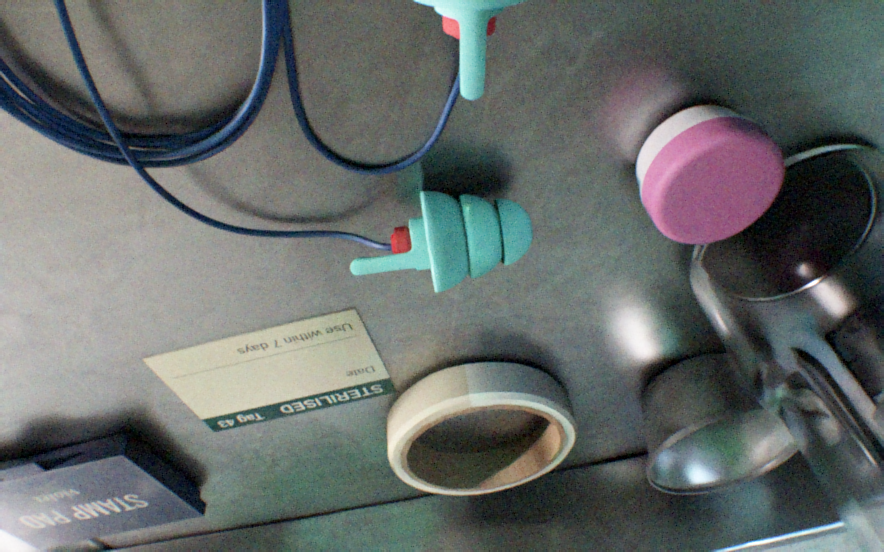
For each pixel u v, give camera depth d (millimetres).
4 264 177
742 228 172
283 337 216
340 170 169
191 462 270
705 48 156
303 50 144
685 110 164
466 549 295
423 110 159
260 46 141
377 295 207
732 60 159
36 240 173
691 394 241
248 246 185
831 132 180
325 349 223
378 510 317
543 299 219
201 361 219
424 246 165
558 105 163
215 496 295
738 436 277
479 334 229
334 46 144
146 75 143
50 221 169
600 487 306
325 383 238
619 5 145
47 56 136
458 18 121
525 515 302
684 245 208
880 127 181
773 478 294
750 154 153
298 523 319
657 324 238
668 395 249
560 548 288
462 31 123
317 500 310
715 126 153
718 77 162
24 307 191
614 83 160
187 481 277
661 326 240
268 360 224
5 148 151
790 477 293
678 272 218
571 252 204
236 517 314
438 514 310
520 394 231
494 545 294
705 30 152
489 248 163
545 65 154
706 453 280
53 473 240
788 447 257
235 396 237
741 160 154
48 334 201
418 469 269
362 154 167
